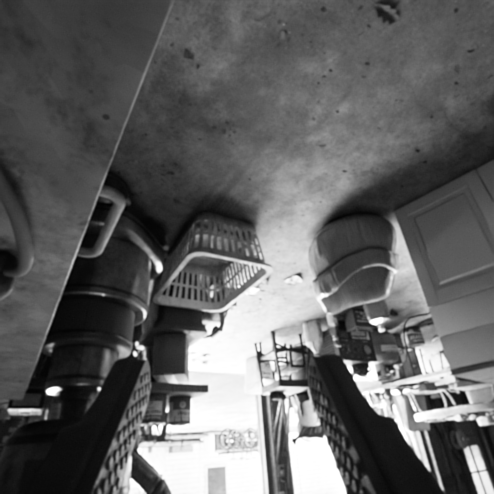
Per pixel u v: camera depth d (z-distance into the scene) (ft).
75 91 0.357
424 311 10.002
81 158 0.435
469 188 4.885
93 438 0.273
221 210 5.347
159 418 4.970
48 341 3.696
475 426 22.148
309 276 7.507
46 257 0.626
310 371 0.409
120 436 0.288
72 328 3.703
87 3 0.290
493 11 3.123
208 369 14.270
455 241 4.800
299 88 3.662
